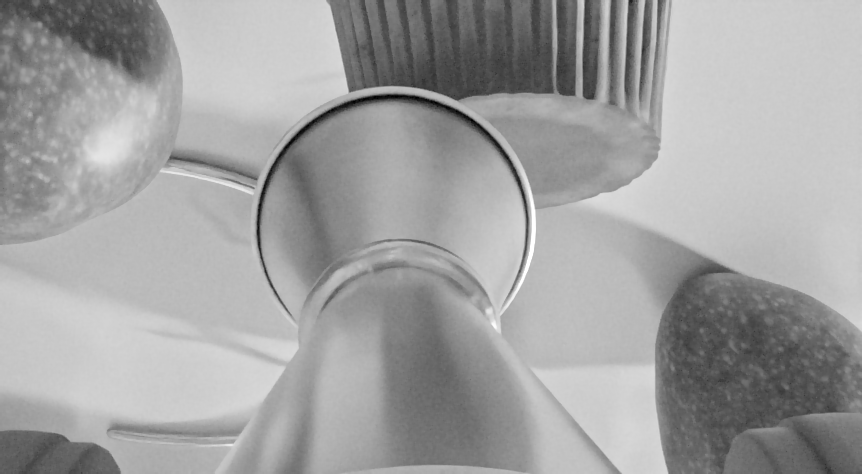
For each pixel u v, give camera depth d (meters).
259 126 0.303
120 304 0.357
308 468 0.065
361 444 0.066
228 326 0.356
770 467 0.071
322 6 0.277
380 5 0.202
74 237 0.340
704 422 0.281
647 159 0.201
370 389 0.078
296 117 0.299
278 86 0.294
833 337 0.279
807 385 0.270
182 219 0.329
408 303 0.107
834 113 0.274
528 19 0.186
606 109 0.185
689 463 0.286
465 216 0.145
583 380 0.350
